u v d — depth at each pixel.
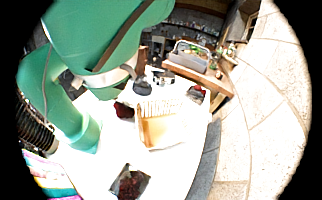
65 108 0.103
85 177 0.115
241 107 0.372
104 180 0.132
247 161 0.171
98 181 0.123
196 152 0.234
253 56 0.312
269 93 0.175
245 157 0.193
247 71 0.379
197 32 2.356
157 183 0.160
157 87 0.428
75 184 0.083
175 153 0.227
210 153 0.472
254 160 0.142
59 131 0.117
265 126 0.161
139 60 0.363
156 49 3.385
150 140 0.242
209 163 0.410
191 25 2.181
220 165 0.309
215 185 0.235
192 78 0.594
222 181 0.220
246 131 0.262
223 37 1.257
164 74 0.448
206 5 1.449
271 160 0.075
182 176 0.179
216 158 0.378
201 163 0.496
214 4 1.286
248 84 0.351
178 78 0.528
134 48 0.057
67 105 0.109
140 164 0.190
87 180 0.111
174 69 0.612
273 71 0.151
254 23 0.467
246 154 0.196
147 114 0.309
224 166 0.277
